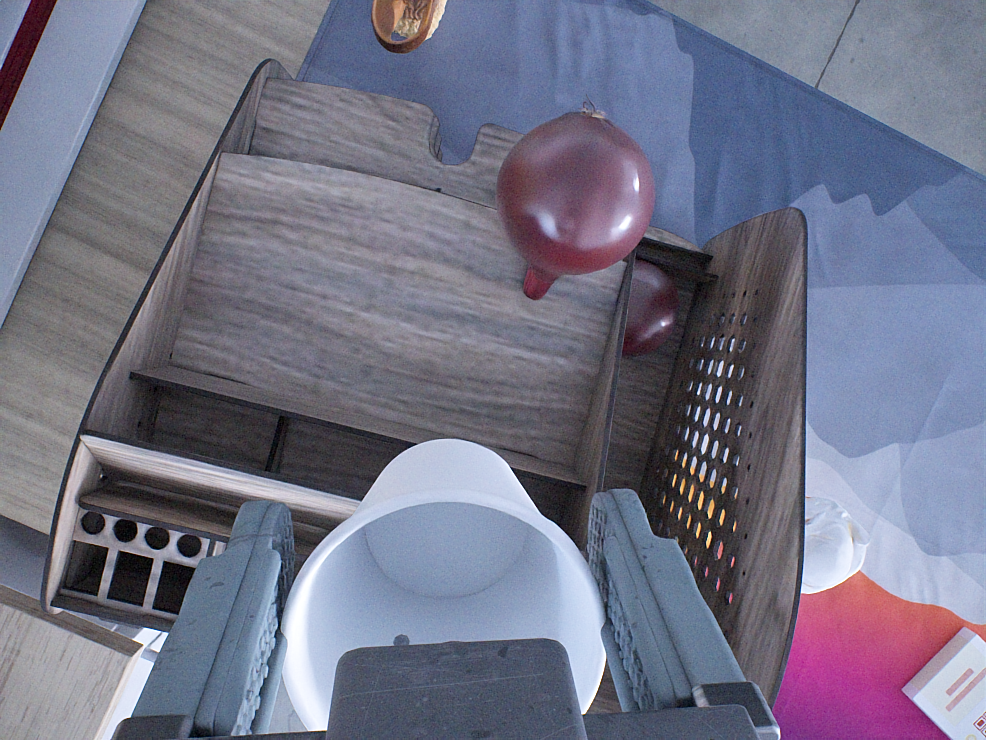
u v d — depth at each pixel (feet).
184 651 0.454
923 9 4.999
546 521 0.578
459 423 1.300
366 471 1.296
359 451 1.293
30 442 1.977
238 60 1.943
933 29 5.011
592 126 1.081
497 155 1.404
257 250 1.262
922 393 2.101
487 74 1.978
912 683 2.138
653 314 1.723
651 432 1.994
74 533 1.066
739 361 1.541
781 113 2.028
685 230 2.034
